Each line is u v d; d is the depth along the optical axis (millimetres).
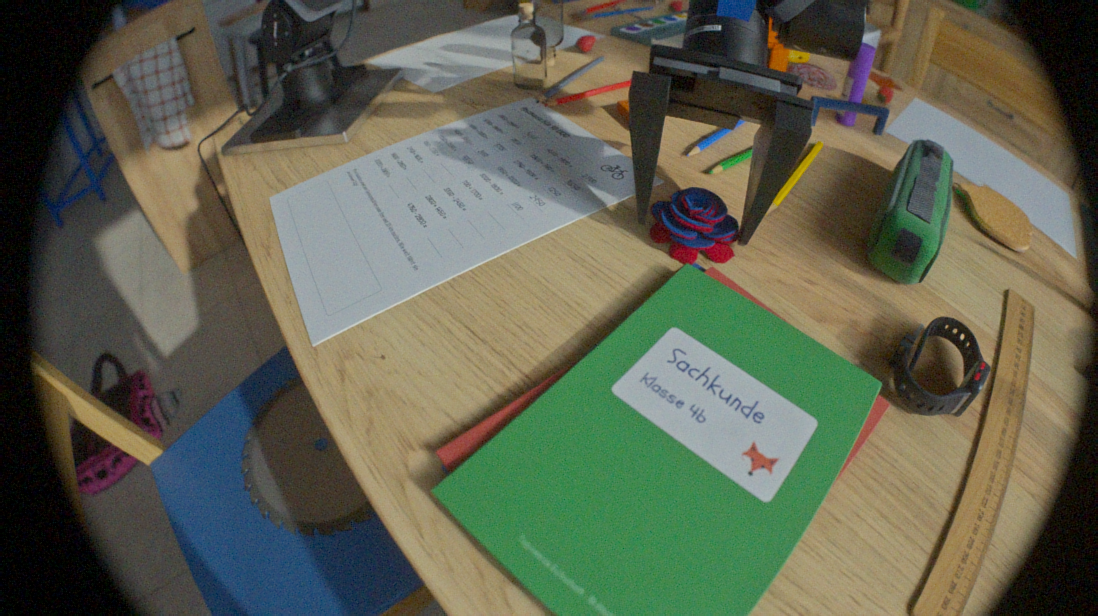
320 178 421
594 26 712
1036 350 261
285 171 439
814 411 236
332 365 278
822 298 306
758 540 192
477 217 368
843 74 610
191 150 1237
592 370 260
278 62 444
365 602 420
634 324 281
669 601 177
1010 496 191
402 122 491
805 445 223
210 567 421
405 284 322
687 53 279
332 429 248
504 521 204
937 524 192
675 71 290
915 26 1625
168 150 1175
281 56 436
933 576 171
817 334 285
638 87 286
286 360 637
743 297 293
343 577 437
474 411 257
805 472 213
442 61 617
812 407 238
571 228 358
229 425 560
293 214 384
